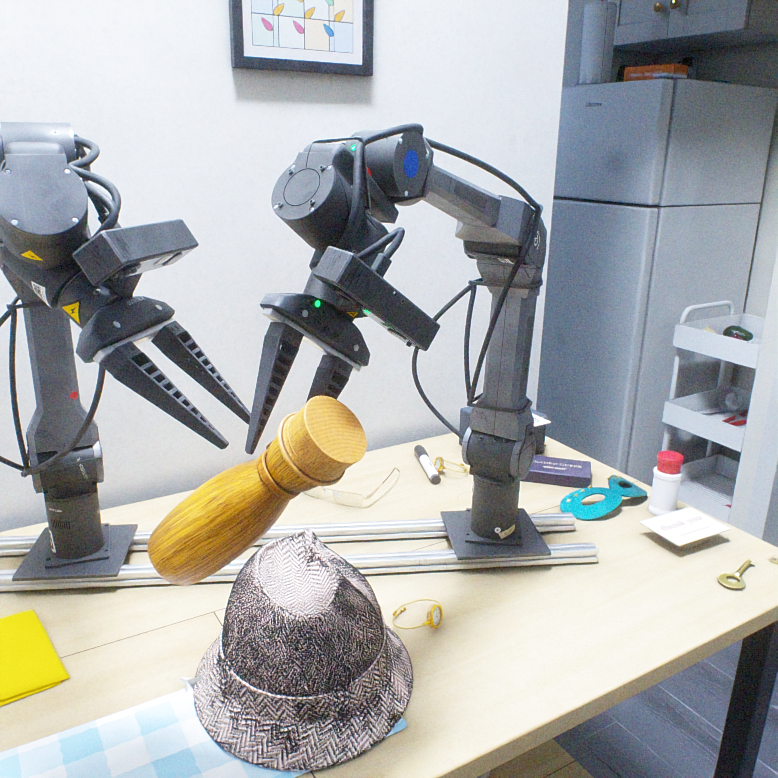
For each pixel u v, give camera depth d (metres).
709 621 0.874
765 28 2.471
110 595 0.909
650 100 2.379
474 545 0.980
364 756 0.674
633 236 2.525
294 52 1.097
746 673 1.036
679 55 3.007
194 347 0.601
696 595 0.925
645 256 2.505
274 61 1.076
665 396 2.779
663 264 2.563
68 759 0.661
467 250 0.878
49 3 0.924
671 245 2.557
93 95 0.980
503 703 0.741
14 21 0.910
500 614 0.884
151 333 0.570
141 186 1.044
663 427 2.828
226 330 1.172
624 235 2.558
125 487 1.158
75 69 0.960
